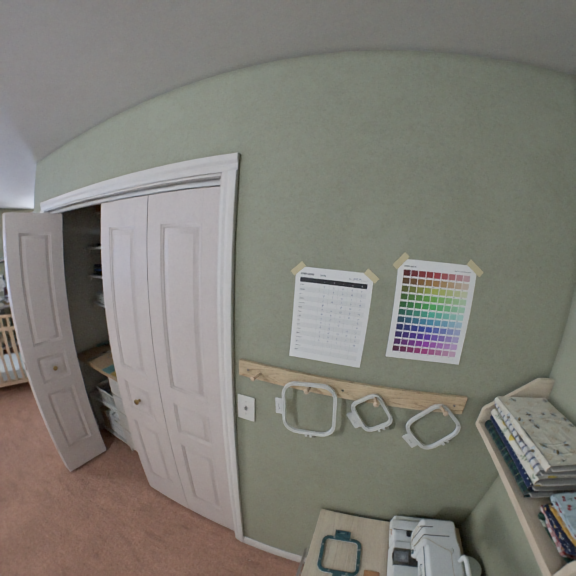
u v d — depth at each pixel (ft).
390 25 1.284
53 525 2.745
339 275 2.151
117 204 3.110
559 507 0.661
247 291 2.484
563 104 1.127
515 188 1.494
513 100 1.315
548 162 1.323
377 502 2.424
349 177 1.971
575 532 0.497
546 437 1.058
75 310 5.380
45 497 3.258
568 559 0.468
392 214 1.911
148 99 2.518
